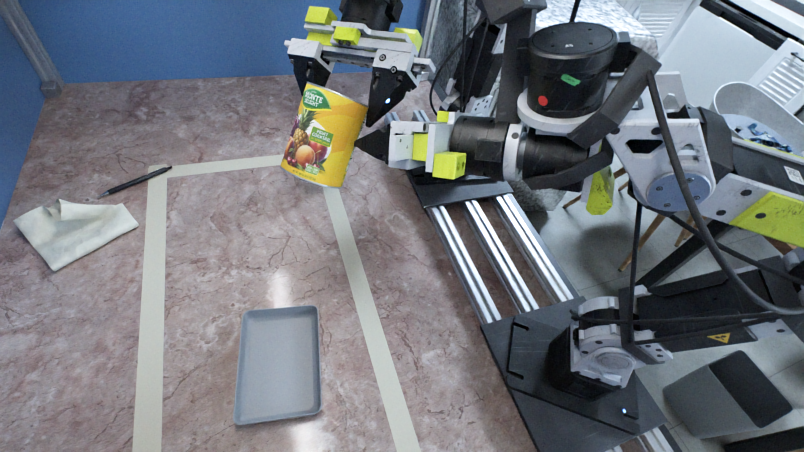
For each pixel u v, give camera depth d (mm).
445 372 638
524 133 353
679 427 1466
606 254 1968
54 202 724
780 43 2232
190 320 626
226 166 848
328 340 641
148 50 939
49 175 760
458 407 607
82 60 910
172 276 669
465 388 627
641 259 1985
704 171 282
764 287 397
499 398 625
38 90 869
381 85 429
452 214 865
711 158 281
